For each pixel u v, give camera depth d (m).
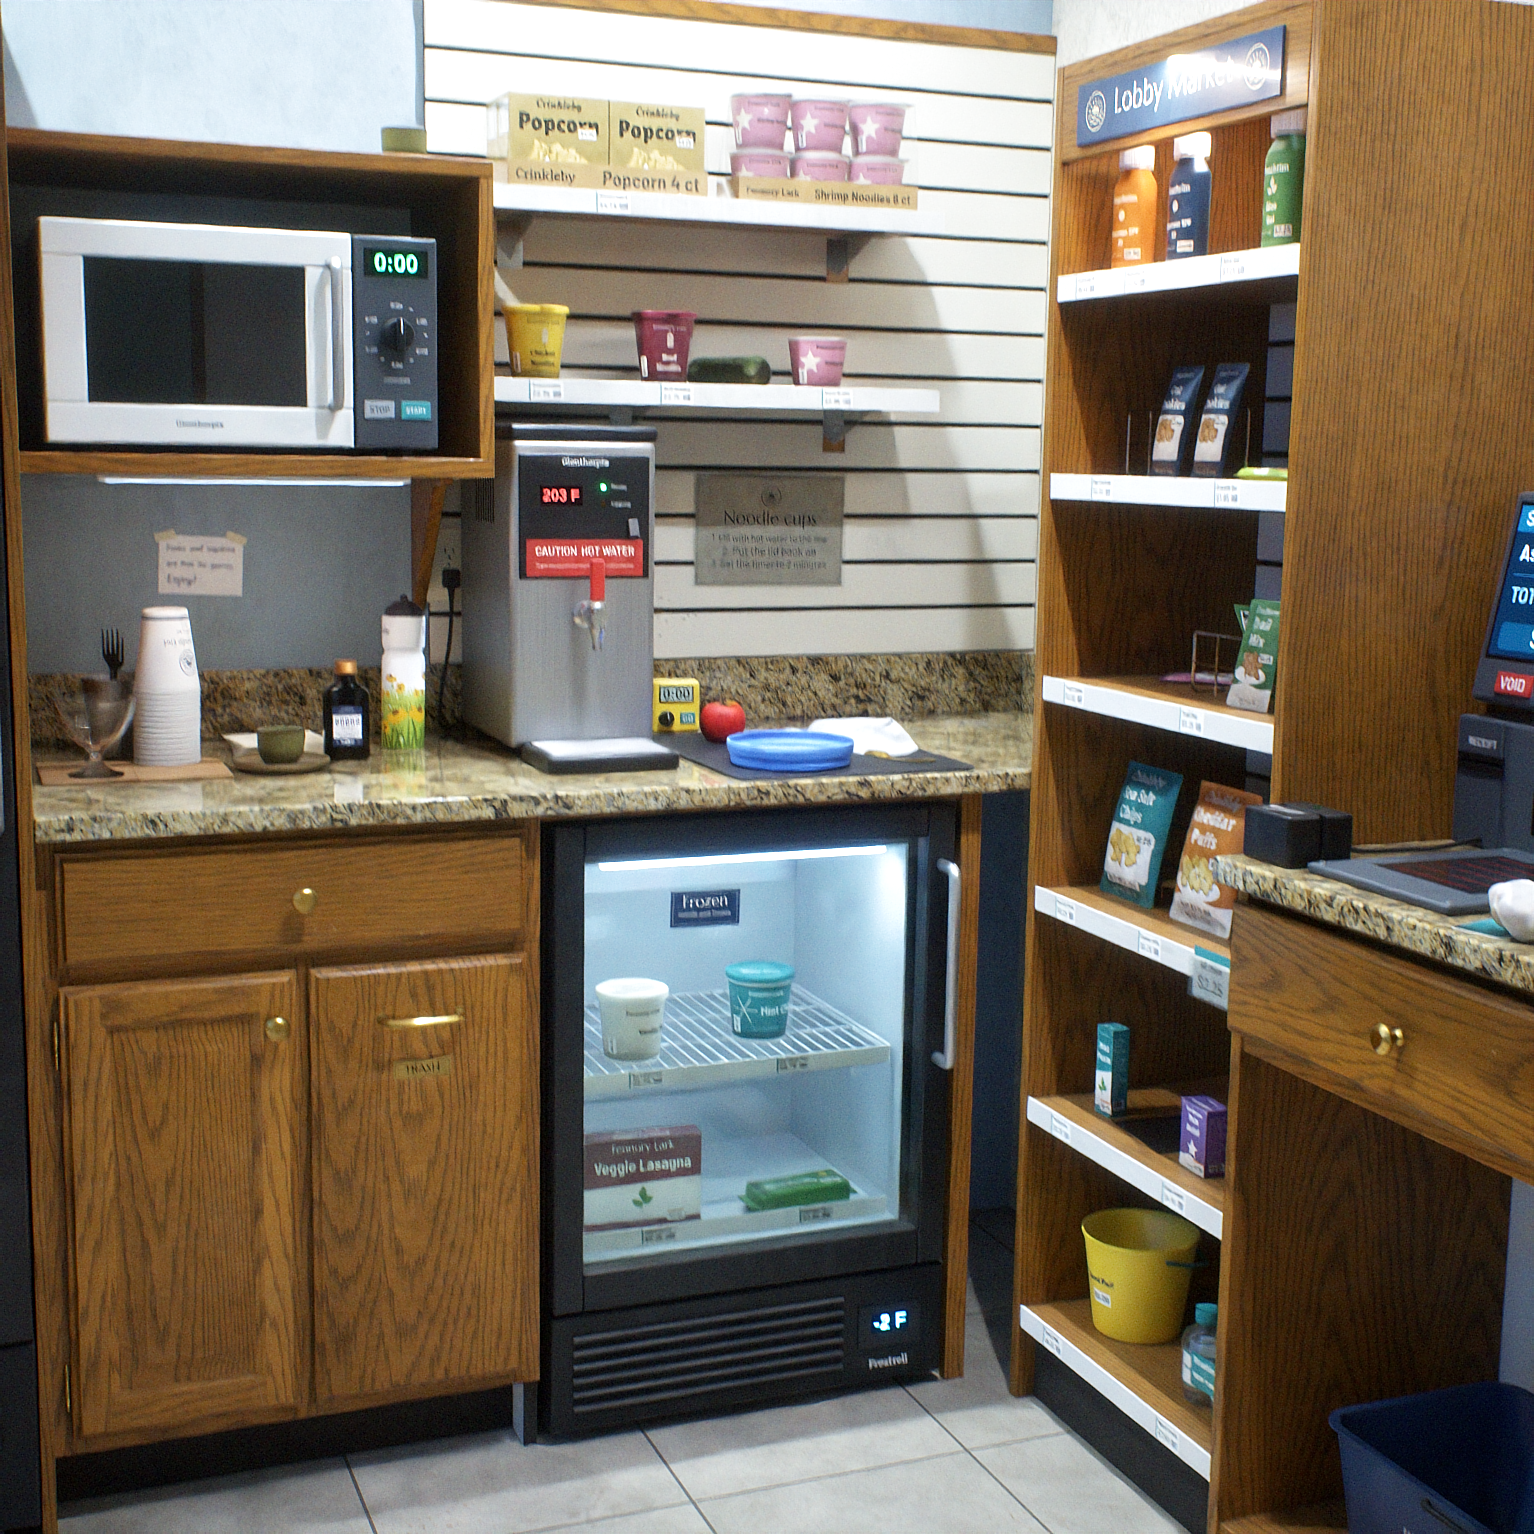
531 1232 2.759
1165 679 2.792
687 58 3.193
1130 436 2.825
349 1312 2.659
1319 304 2.259
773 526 3.357
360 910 2.588
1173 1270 2.822
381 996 2.614
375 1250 2.660
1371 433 2.309
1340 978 2.126
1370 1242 2.442
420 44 3.059
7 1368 2.438
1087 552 2.826
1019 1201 2.948
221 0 2.947
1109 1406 2.797
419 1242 2.681
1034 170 3.442
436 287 2.695
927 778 2.840
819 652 3.423
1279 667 2.324
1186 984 2.992
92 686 2.837
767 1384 2.915
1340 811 2.262
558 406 3.197
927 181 3.373
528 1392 2.811
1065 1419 2.911
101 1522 2.606
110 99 2.911
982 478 3.489
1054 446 2.784
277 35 2.982
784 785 2.760
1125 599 2.860
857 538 3.419
